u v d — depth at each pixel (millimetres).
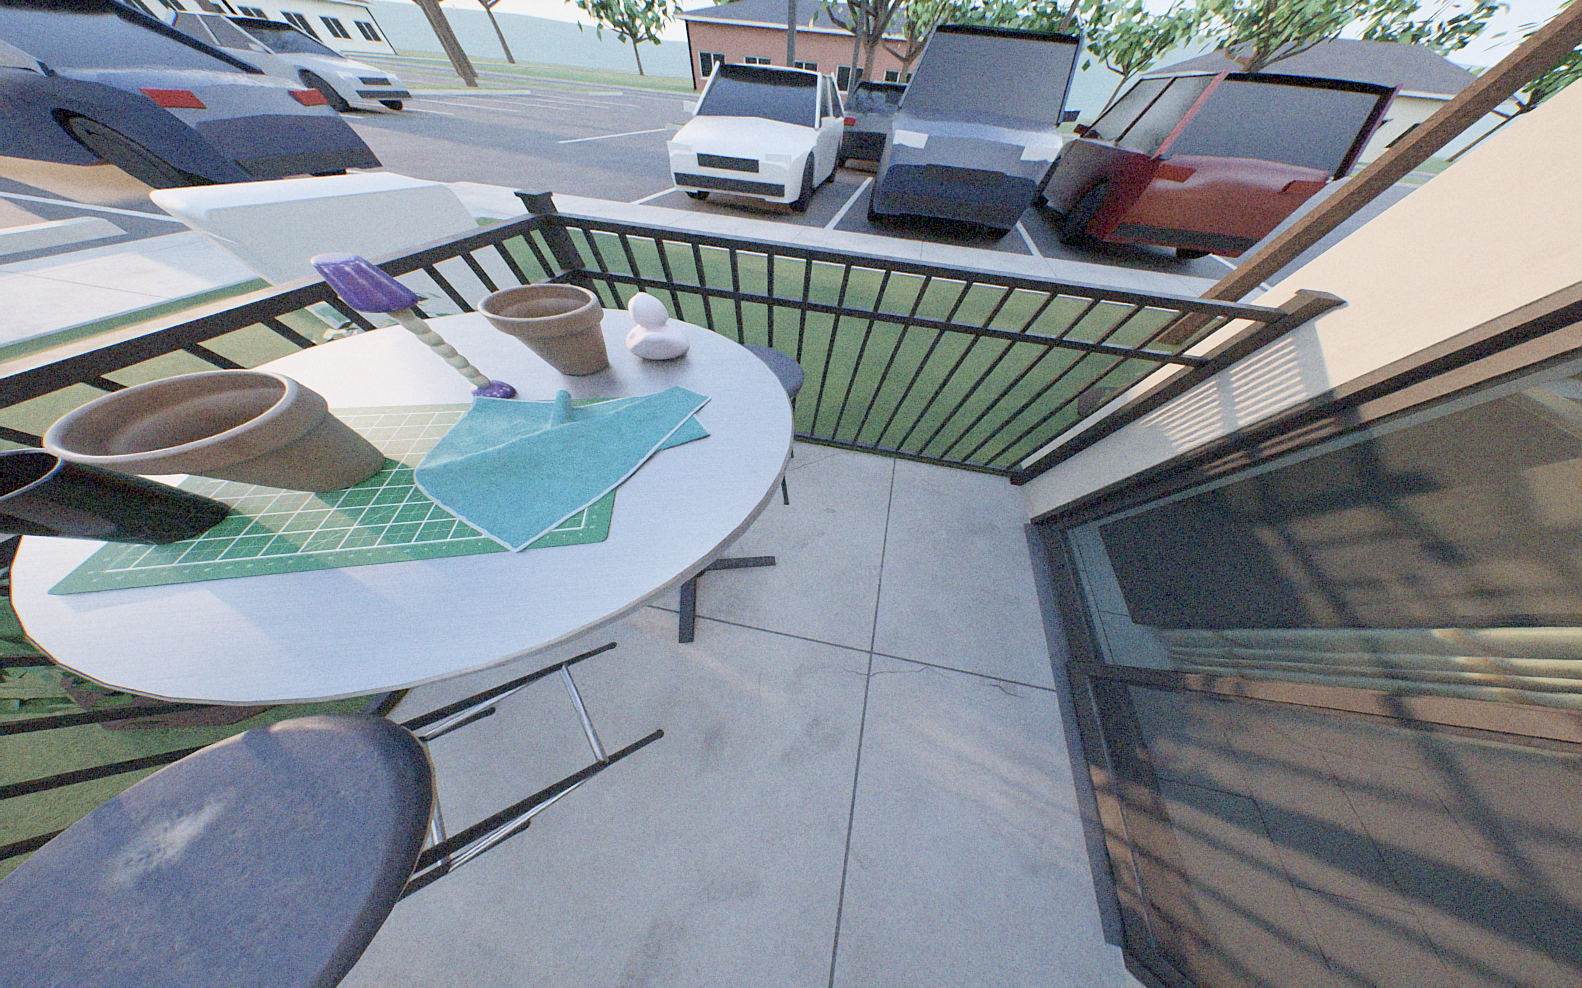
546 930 718
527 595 245
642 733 940
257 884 315
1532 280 520
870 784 903
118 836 328
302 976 288
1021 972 723
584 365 401
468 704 568
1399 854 496
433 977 673
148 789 351
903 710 1015
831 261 853
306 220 1212
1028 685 1081
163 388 233
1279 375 790
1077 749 979
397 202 1356
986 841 848
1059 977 723
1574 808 404
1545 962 394
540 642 226
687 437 353
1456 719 482
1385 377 636
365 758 377
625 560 267
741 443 361
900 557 1347
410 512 279
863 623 1172
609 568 262
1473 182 604
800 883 783
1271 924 584
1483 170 597
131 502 223
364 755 379
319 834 337
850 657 1100
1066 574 1270
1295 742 619
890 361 1119
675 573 263
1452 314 582
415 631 225
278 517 268
